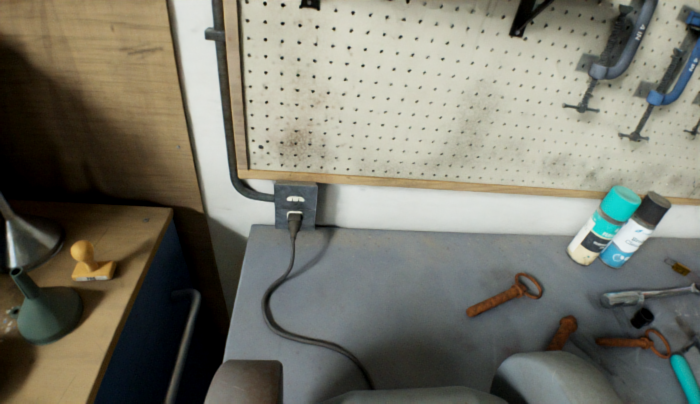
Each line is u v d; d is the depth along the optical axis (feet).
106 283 1.670
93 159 1.992
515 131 2.025
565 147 2.128
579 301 2.243
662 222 2.856
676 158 2.255
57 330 1.390
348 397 1.043
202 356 2.977
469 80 1.795
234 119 1.826
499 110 1.925
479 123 1.974
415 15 1.564
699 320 2.207
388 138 2.000
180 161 2.057
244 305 1.923
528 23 1.612
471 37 1.646
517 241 2.640
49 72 1.621
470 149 2.091
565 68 1.776
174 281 2.270
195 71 1.737
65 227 1.901
